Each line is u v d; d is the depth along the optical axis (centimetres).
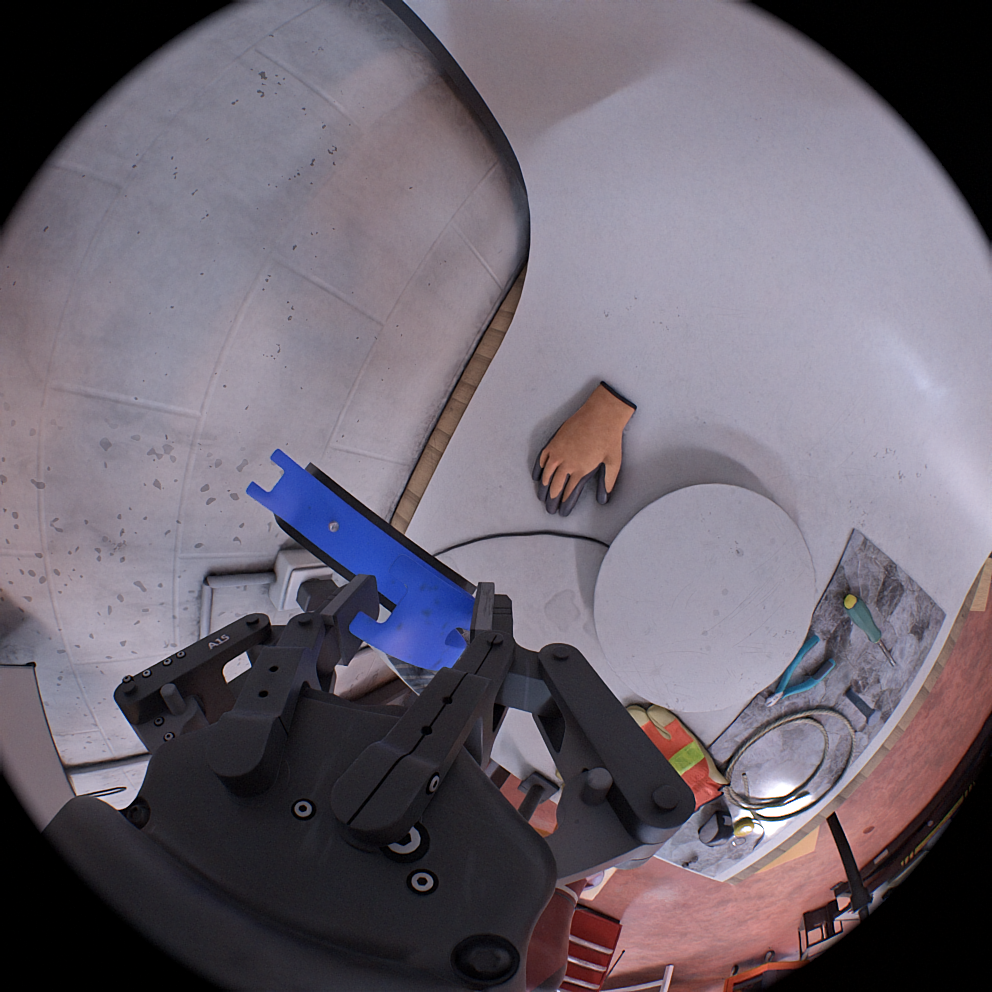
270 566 46.2
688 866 30.0
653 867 87.2
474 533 56.3
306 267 28.8
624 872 93.0
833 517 30.8
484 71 16.9
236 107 9.2
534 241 46.1
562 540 49.5
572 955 55.6
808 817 21.6
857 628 26.5
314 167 20.9
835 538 30.4
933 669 15.2
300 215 24.0
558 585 49.2
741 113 10.1
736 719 34.0
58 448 13.2
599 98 17.2
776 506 32.2
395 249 36.1
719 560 35.4
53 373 10.2
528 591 51.3
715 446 40.0
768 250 24.1
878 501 26.3
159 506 27.0
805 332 27.6
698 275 33.8
